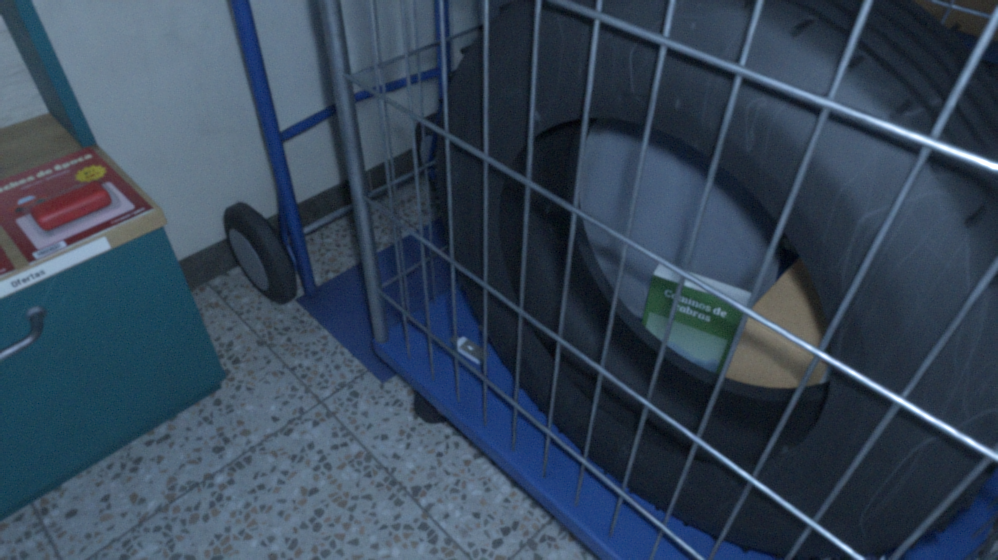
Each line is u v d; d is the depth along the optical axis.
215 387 1.111
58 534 0.936
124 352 0.881
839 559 0.720
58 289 0.775
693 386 0.808
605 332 0.885
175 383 0.968
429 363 0.929
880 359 0.442
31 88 0.920
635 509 0.776
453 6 1.406
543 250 0.884
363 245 0.829
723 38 0.421
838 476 0.519
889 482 0.484
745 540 0.655
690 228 0.832
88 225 0.767
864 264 0.366
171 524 0.949
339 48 0.656
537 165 0.822
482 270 0.762
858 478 0.504
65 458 0.899
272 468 1.015
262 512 0.963
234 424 1.071
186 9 1.031
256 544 0.929
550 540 0.938
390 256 1.355
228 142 1.196
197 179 1.189
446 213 0.759
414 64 1.411
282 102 1.232
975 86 0.421
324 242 1.397
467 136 0.654
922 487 0.472
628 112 0.509
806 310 0.734
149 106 1.066
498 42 0.570
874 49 0.402
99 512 0.960
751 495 0.610
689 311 0.812
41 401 0.832
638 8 0.456
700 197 0.816
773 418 0.738
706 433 0.808
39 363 0.804
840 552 0.572
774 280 0.926
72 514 0.958
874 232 0.402
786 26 0.402
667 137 0.814
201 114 1.134
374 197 1.339
